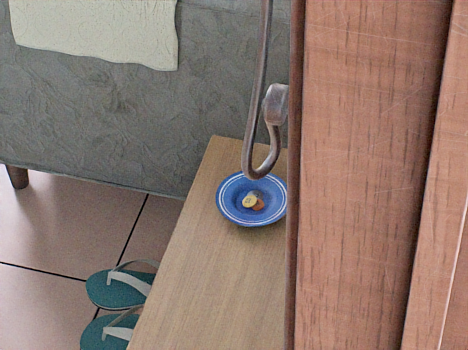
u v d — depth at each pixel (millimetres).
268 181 1782
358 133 371
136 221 2306
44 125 2120
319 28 344
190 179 2118
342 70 354
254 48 1847
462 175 355
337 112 367
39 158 2199
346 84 357
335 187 393
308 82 361
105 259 2242
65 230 2292
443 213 369
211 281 1675
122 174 2163
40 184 2375
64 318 2151
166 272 1687
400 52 343
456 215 369
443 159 352
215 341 1605
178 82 1944
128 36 1892
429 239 380
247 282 1672
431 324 413
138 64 1938
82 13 1880
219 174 1814
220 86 1925
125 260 2238
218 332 1615
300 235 416
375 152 375
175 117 2005
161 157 2093
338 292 434
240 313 1636
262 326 1621
